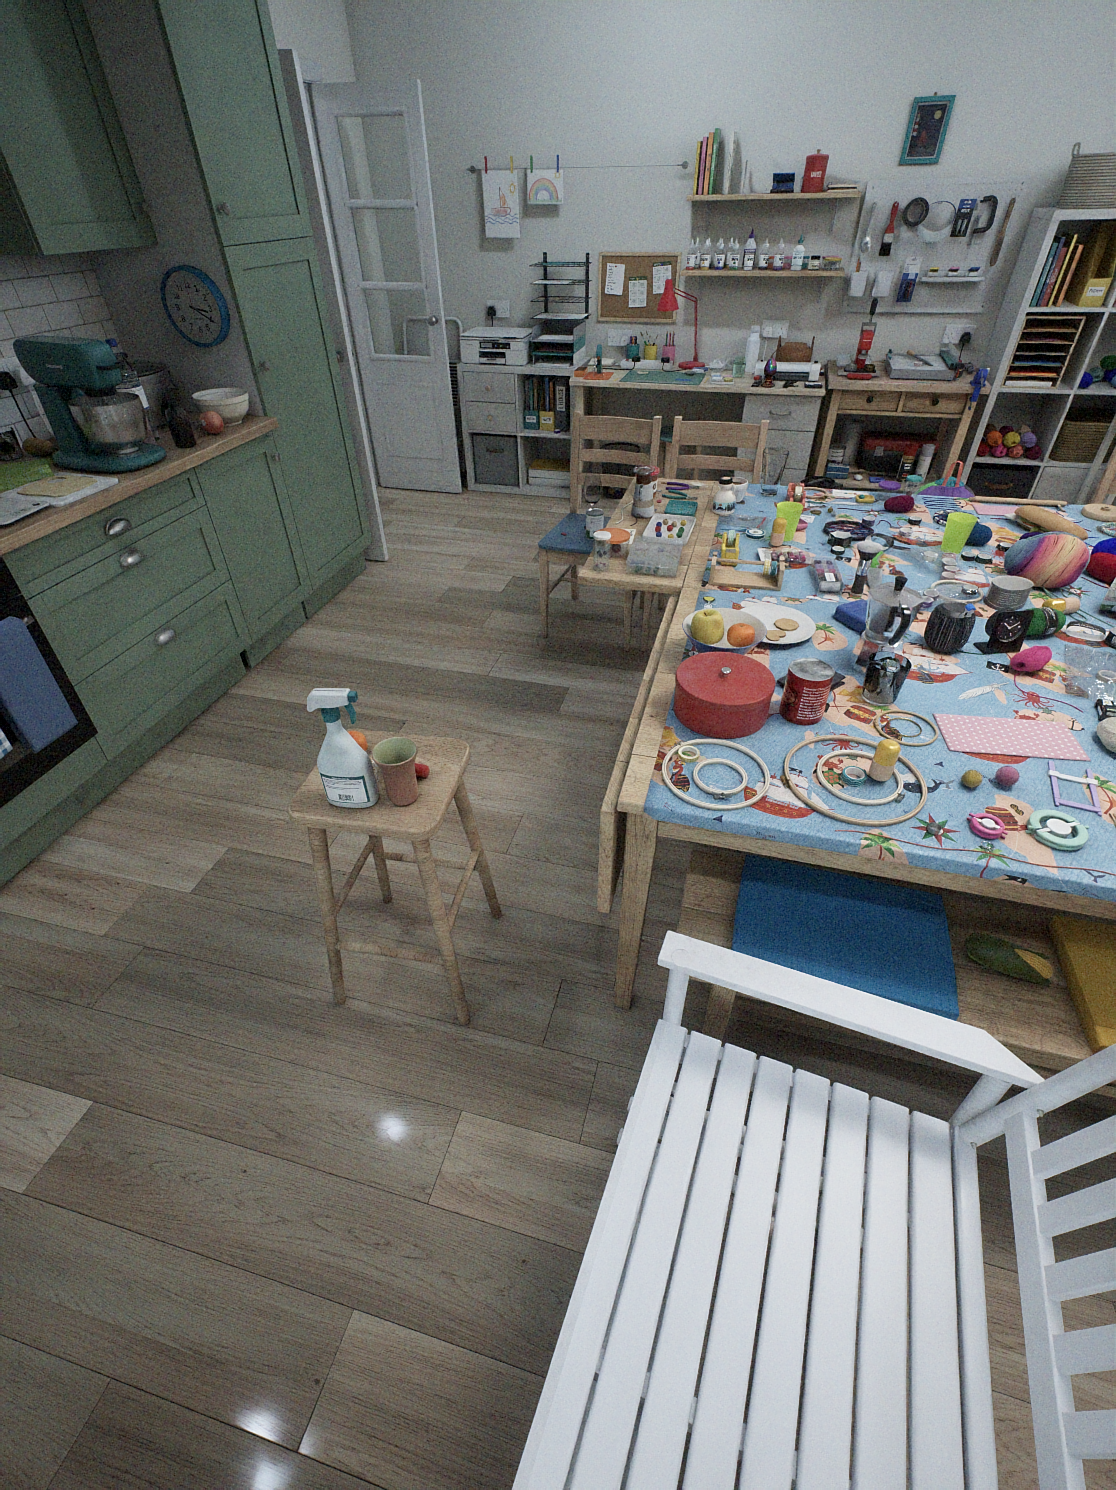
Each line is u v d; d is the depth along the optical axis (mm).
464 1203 1451
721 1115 1150
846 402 3839
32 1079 1669
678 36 3529
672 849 2204
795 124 3606
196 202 2417
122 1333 1303
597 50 3635
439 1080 1647
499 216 4103
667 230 3997
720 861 1565
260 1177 1496
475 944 1938
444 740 1594
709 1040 1249
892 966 1314
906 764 1345
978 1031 1074
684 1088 1184
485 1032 1738
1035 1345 830
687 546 2173
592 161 3902
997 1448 1176
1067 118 3364
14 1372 1266
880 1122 1140
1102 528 2192
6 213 2113
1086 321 3622
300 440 3049
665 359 4179
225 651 2787
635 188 3923
